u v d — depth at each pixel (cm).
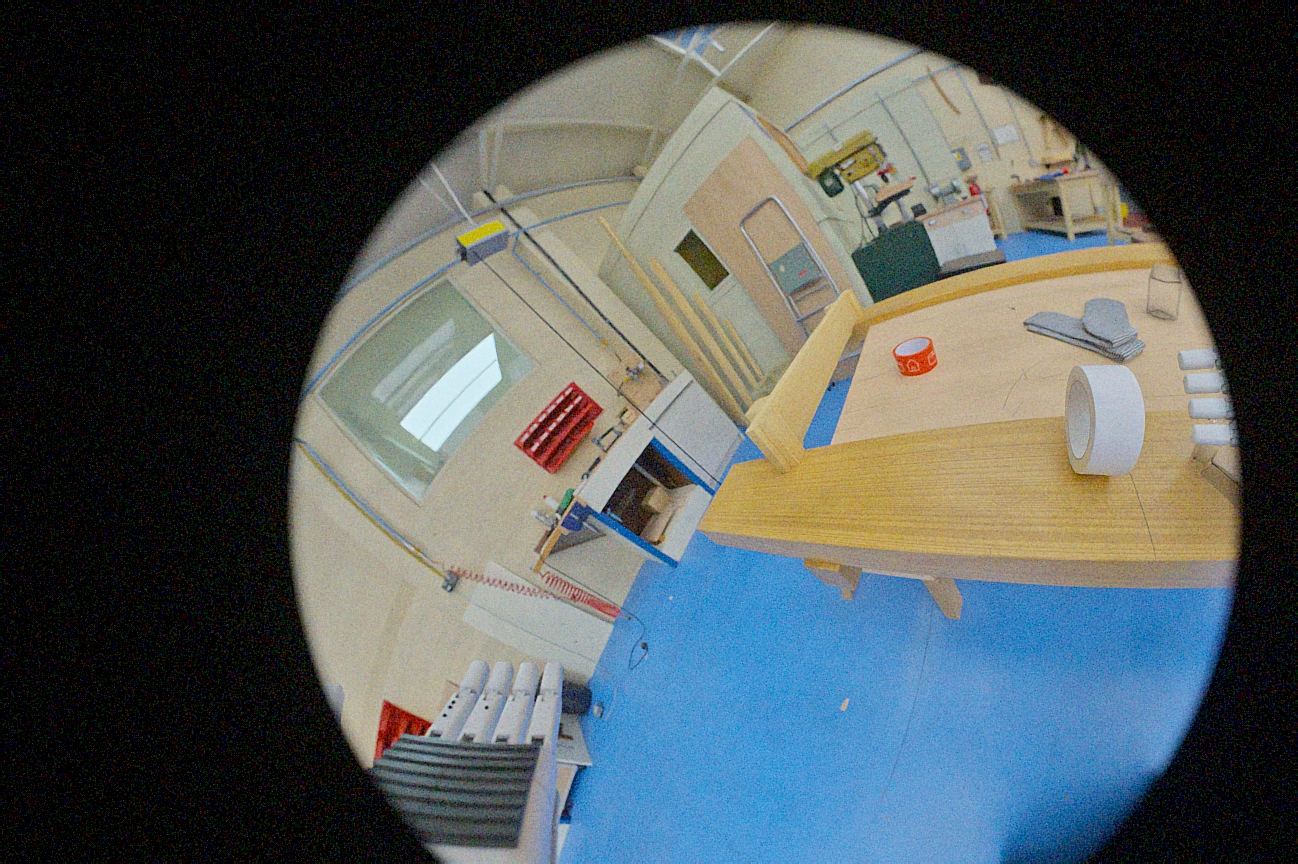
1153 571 7.0
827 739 62.8
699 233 130.7
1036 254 120.5
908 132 75.5
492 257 95.5
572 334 173.2
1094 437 10.4
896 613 76.6
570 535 178.9
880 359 58.0
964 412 32.6
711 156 77.7
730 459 236.1
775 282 145.3
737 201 104.0
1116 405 8.1
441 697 71.9
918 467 30.0
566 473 178.5
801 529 37.1
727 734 81.9
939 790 35.2
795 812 49.6
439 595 91.7
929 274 114.1
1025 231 162.2
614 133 94.5
